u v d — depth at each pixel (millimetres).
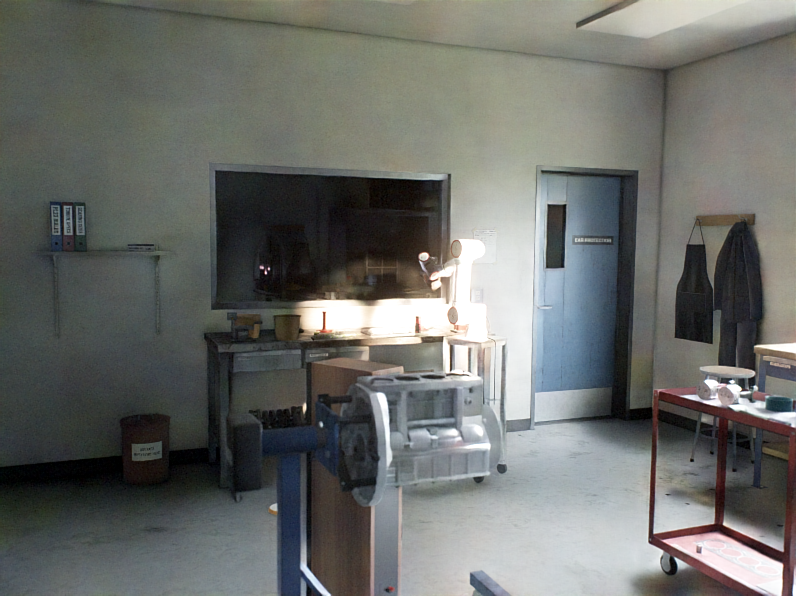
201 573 3439
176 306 5008
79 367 4815
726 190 5768
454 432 2513
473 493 4570
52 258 4482
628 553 3708
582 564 3575
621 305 6505
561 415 6430
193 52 4914
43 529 3945
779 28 5109
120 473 4898
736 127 5665
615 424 6361
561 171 6051
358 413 2555
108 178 4785
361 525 2842
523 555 3670
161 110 4870
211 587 3301
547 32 5243
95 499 4405
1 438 4681
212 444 5129
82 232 4488
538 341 6282
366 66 5361
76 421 4835
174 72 4880
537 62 5878
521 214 5940
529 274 6014
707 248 5960
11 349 4660
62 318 4753
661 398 3408
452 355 5763
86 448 4872
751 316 5459
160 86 4855
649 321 6506
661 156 6405
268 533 3915
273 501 4396
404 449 2443
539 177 5965
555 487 4699
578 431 6110
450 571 3483
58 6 4599
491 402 5981
